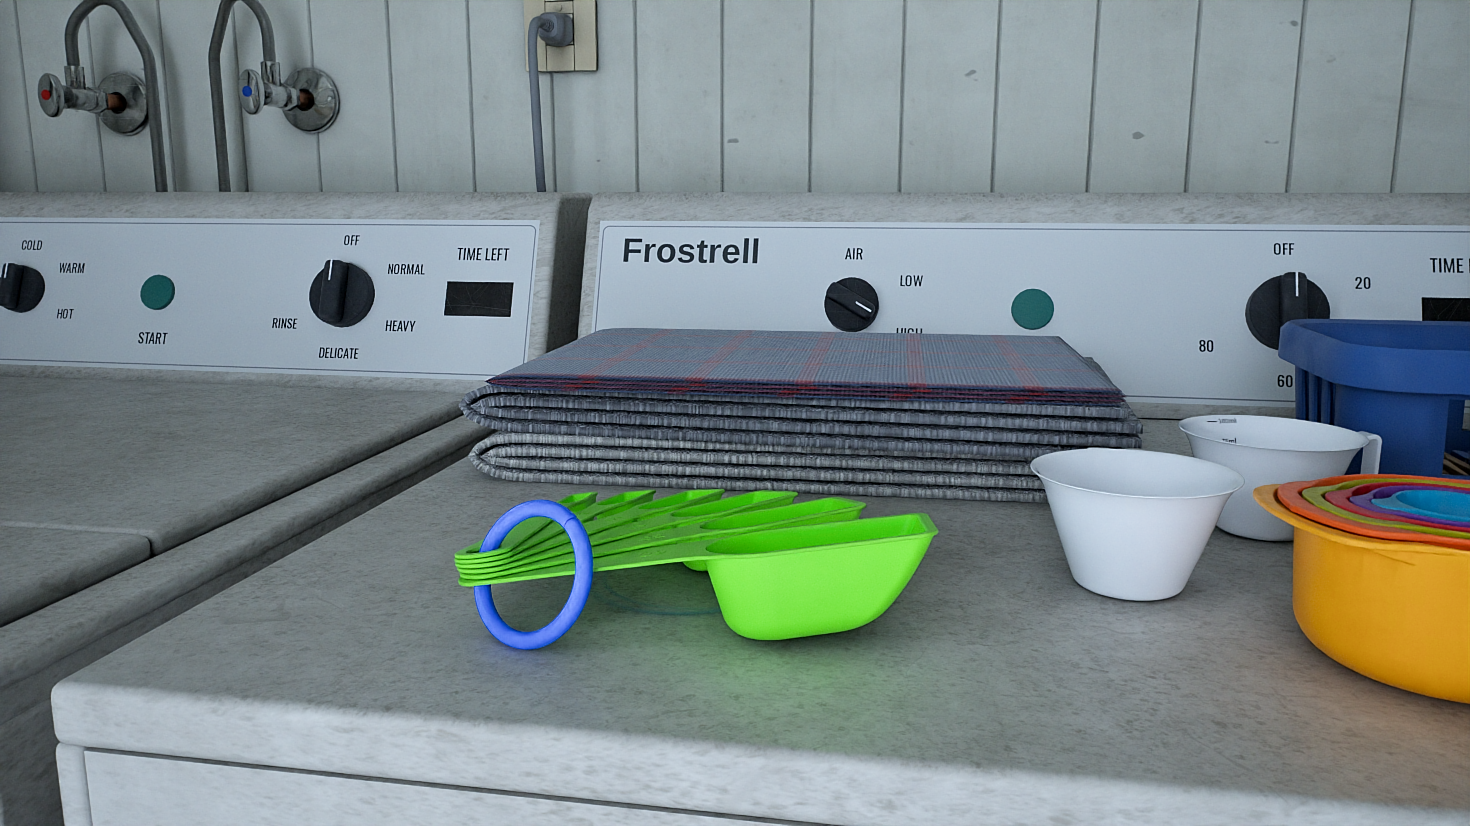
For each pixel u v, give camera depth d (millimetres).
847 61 986
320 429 682
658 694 338
